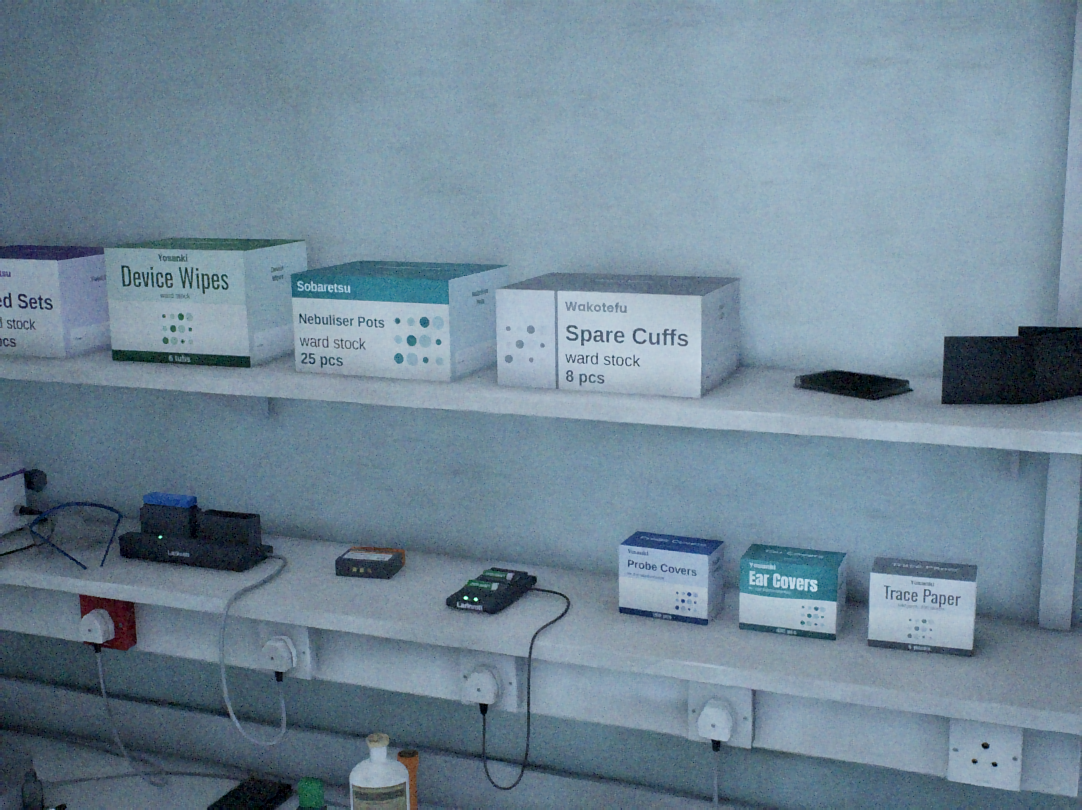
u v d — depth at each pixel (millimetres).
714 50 1884
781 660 1749
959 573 1764
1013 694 1637
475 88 2026
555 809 2191
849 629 1851
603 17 1933
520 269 2055
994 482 1856
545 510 2117
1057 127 1742
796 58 1846
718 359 1807
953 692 1645
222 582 2078
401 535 2223
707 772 2100
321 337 1936
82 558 2203
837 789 2027
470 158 2050
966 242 1810
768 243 1908
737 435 1979
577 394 1772
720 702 1749
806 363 1921
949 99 1783
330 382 1879
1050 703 1611
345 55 2095
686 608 1879
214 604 2014
